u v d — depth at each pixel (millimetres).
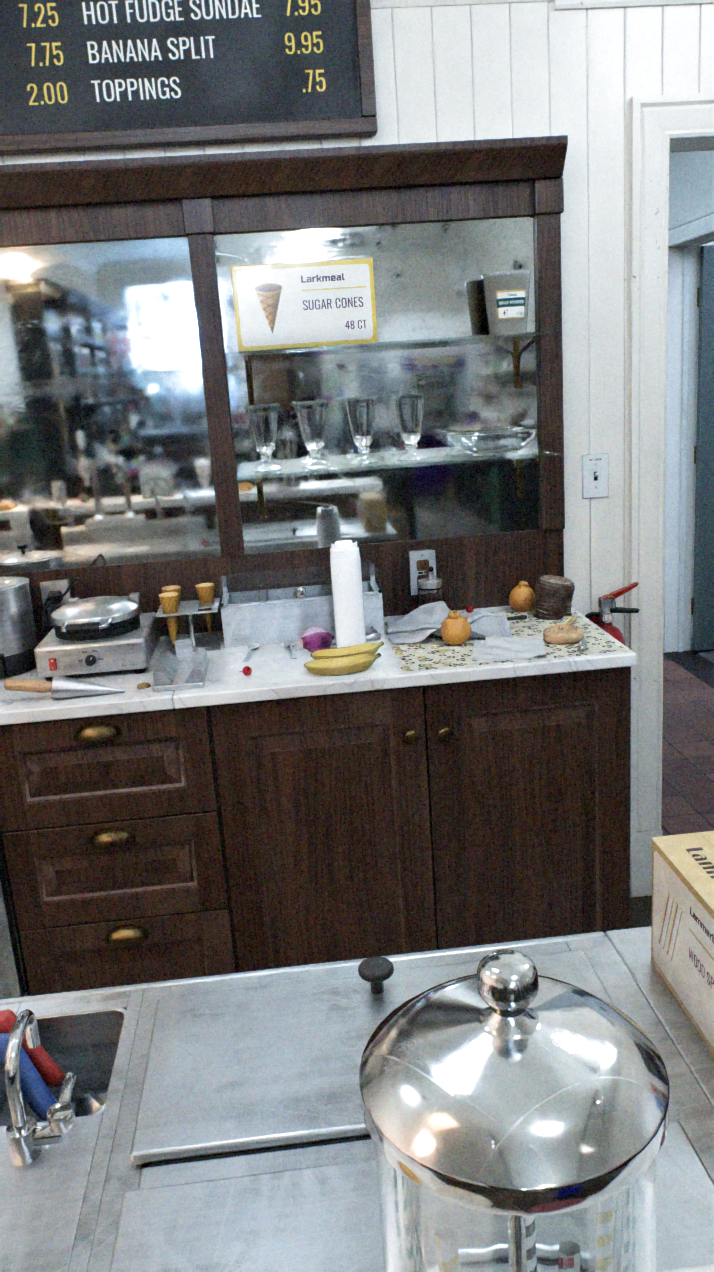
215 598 2484
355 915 2231
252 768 2124
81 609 2234
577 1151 297
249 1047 951
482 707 2133
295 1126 846
